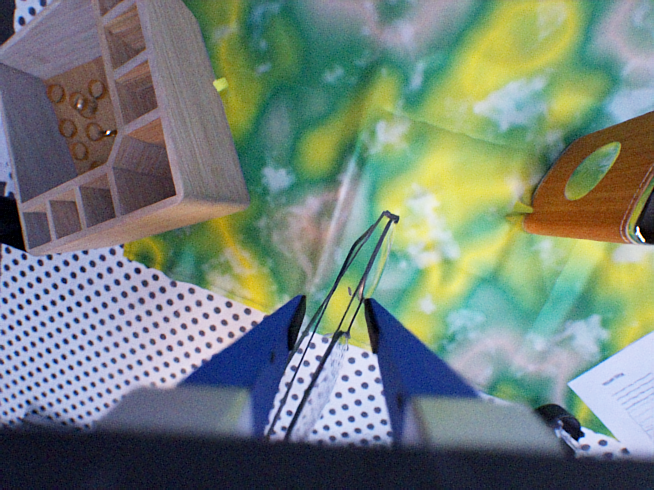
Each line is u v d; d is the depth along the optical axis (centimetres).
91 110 25.1
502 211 22.3
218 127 22.0
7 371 33.2
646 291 22.0
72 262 29.1
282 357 7.6
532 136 20.8
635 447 24.3
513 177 21.4
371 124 22.0
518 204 21.6
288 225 25.1
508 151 21.4
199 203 17.7
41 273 29.9
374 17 21.3
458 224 23.1
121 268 28.4
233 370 5.4
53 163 24.5
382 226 24.0
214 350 28.6
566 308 22.6
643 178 13.2
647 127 14.5
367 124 21.8
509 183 21.6
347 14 21.5
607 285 22.4
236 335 28.0
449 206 22.9
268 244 25.7
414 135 22.4
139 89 18.8
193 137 18.1
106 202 20.7
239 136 24.3
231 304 27.4
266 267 26.1
